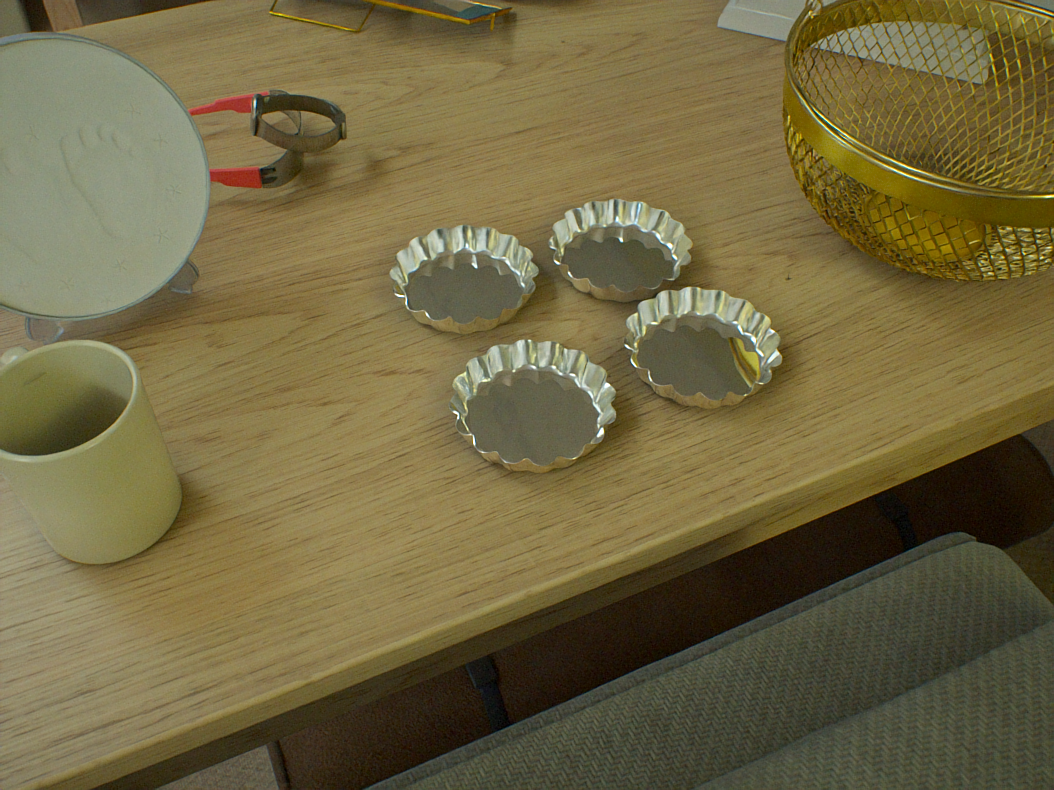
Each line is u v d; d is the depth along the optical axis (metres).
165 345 0.631
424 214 0.723
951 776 0.338
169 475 0.524
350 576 0.519
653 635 1.167
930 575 0.465
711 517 0.547
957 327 0.650
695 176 0.758
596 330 0.644
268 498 0.552
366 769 1.066
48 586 0.513
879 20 0.731
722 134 0.797
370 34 0.900
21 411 0.504
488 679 1.117
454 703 1.103
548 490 0.558
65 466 0.455
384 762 1.072
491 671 1.124
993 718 0.354
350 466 0.568
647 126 0.804
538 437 0.582
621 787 0.397
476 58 0.873
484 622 0.514
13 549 0.527
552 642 1.149
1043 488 1.329
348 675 0.492
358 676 0.497
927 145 0.791
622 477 0.564
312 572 0.520
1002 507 1.311
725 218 0.724
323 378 0.613
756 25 0.899
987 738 0.348
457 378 0.591
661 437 0.584
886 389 0.612
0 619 0.499
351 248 0.697
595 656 1.147
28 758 0.451
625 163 0.769
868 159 0.573
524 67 0.863
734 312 0.644
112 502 0.486
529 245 0.701
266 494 0.554
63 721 0.464
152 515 0.515
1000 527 1.313
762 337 0.630
